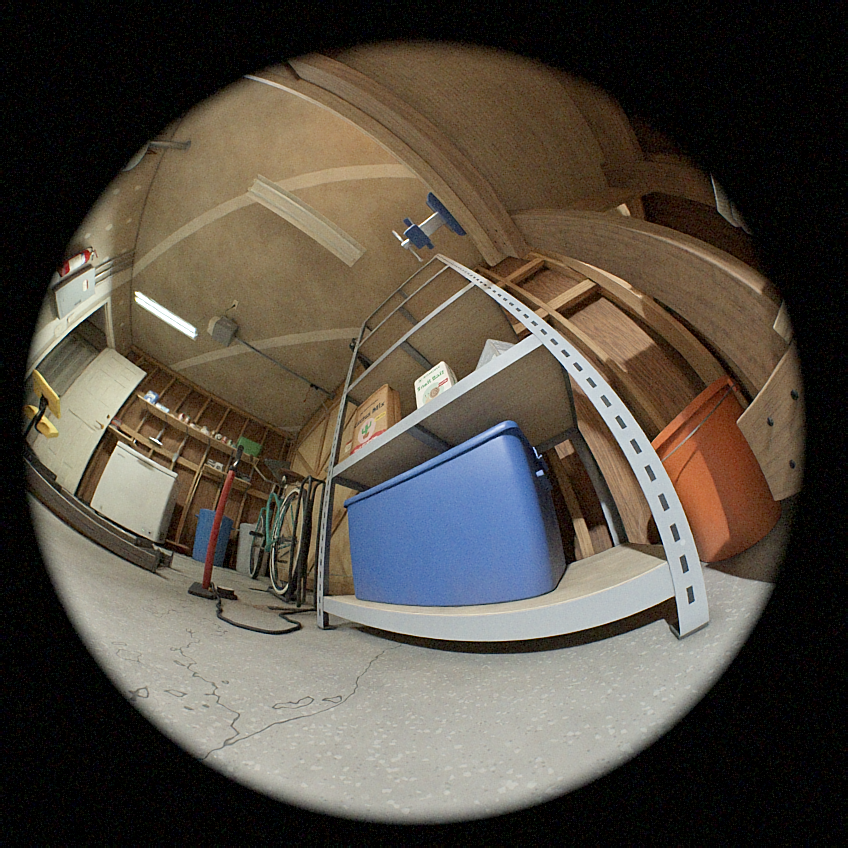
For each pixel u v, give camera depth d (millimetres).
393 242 1486
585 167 168
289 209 895
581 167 174
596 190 218
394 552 422
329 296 1845
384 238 1446
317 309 1936
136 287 789
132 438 1215
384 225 1343
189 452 1997
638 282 132
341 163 792
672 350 418
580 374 252
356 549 508
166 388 1831
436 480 423
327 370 2604
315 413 3176
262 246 1245
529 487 305
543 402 500
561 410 532
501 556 279
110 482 643
